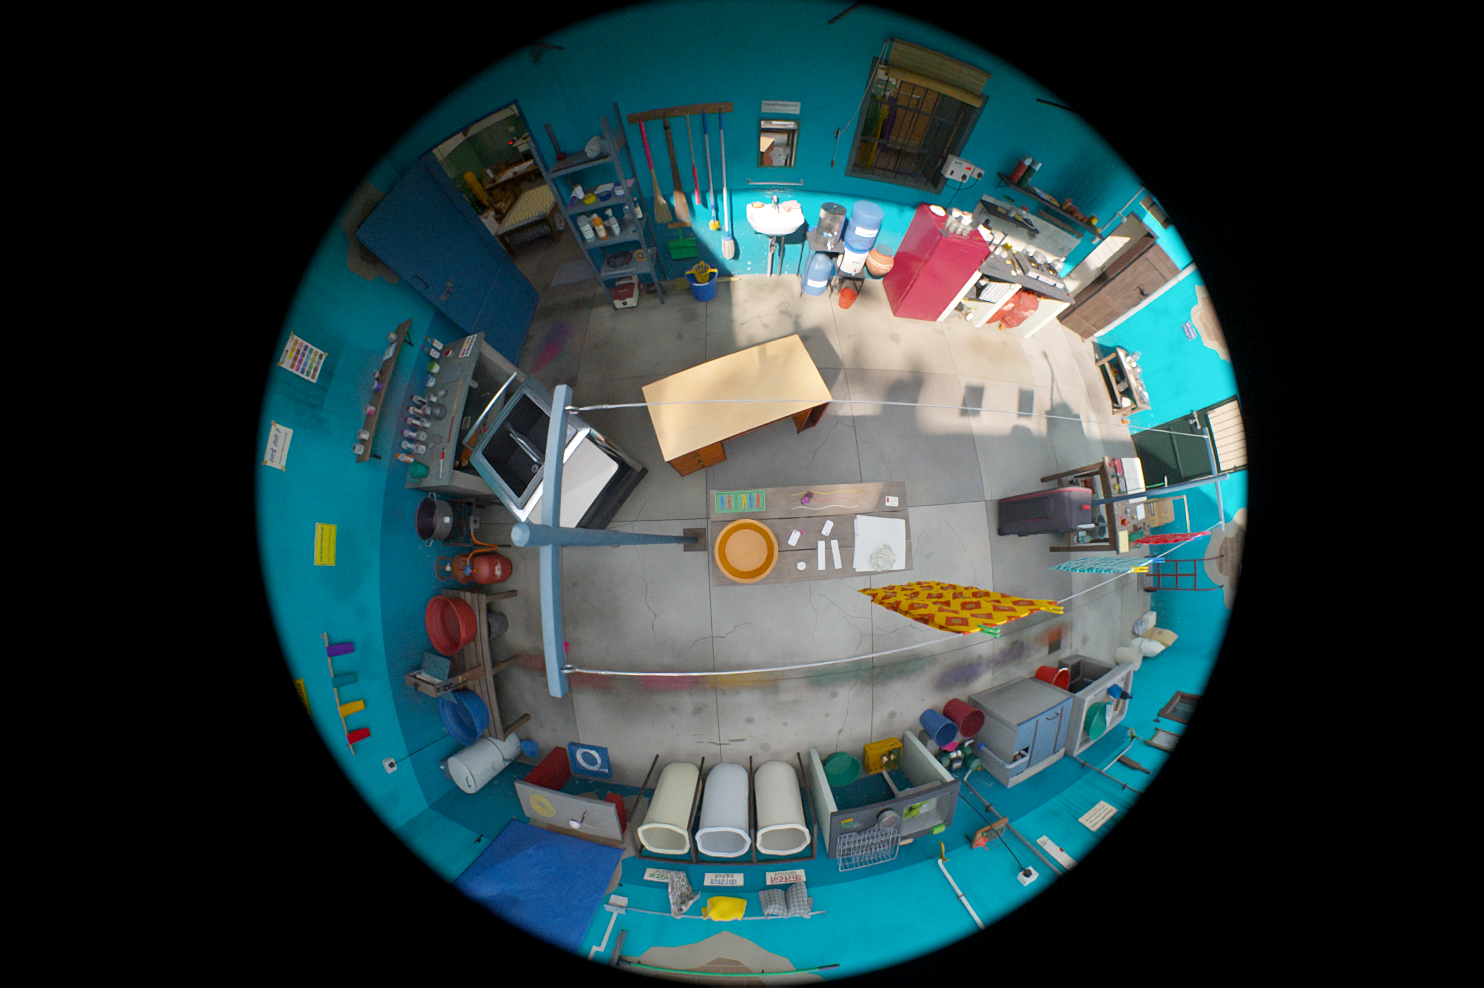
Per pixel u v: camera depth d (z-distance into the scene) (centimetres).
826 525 148.3
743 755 188.4
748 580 135.0
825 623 209.4
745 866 108.4
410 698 115.4
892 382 246.6
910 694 197.6
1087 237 144.0
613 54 62.8
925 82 74.3
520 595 208.6
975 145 110.8
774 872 102.5
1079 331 267.4
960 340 259.0
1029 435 240.7
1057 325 274.6
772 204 186.2
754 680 200.9
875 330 257.1
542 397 133.6
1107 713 118.2
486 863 63.7
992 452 236.2
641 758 185.7
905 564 145.8
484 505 208.0
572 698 194.2
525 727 185.5
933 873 78.8
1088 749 113.5
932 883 72.0
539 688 194.0
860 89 92.9
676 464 167.6
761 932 60.6
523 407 137.4
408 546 145.9
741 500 151.0
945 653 203.6
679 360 247.8
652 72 80.6
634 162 142.4
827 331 255.4
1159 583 182.8
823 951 45.0
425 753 107.1
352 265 70.2
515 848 85.1
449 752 128.6
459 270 151.0
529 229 268.2
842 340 253.8
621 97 93.0
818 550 146.9
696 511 223.9
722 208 192.1
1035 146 89.8
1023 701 159.7
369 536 113.4
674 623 208.3
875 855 104.8
